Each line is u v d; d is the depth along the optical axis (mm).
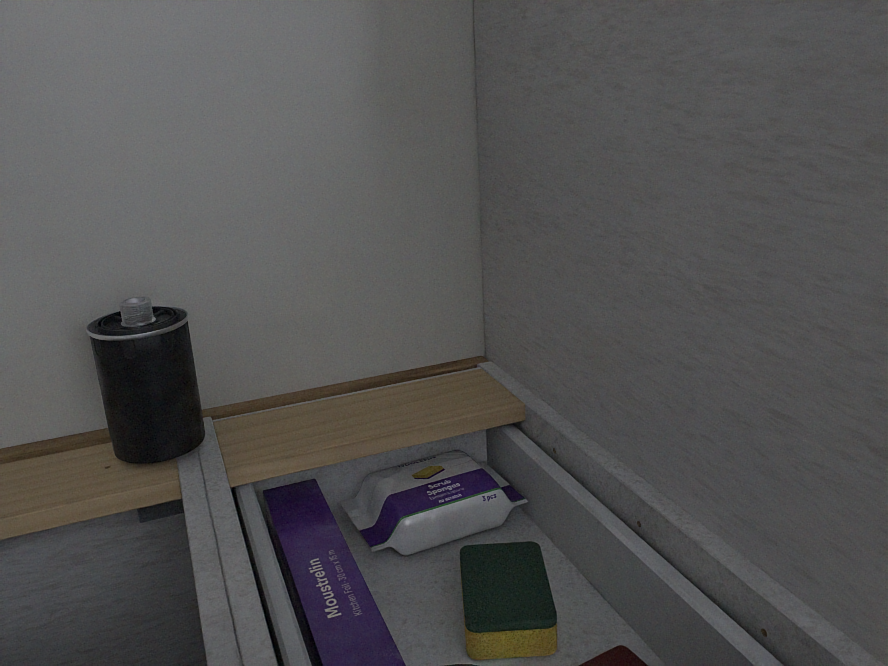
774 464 465
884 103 359
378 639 509
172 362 628
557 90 626
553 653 553
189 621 784
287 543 616
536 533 695
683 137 493
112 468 656
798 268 423
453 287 826
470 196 803
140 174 681
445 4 737
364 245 776
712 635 484
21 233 660
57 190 661
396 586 634
